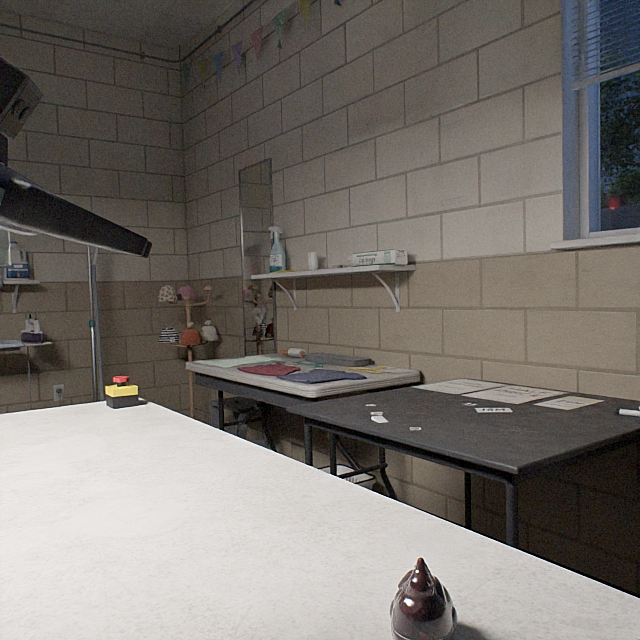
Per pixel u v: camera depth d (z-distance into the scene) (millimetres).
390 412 1739
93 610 554
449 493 2529
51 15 3933
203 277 4419
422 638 454
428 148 2525
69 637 511
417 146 2576
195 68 4346
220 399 3234
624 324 1885
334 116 3038
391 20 2664
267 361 3029
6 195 357
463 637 494
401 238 2687
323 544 684
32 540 719
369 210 2855
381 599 559
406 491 2747
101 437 1240
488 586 577
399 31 2627
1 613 553
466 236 2383
